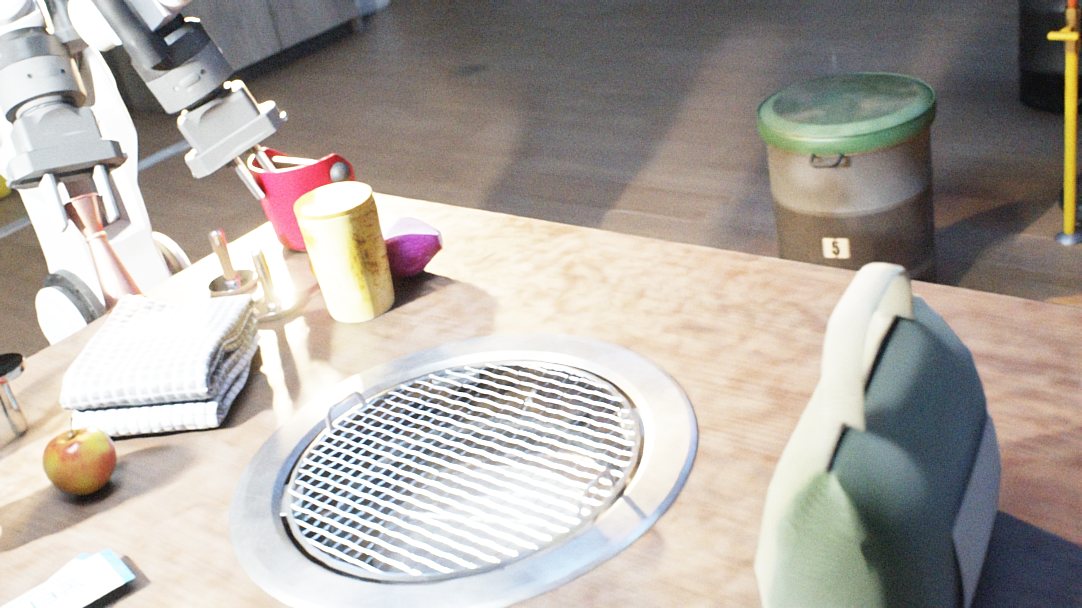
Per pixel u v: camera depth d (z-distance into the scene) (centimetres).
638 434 99.8
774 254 278.7
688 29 448.9
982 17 399.0
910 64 372.5
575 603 83.3
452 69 460.1
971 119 326.3
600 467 96.7
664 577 83.9
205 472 106.8
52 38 131.1
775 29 429.2
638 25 465.9
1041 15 310.8
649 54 430.7
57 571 97.8
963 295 109.4
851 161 223.5
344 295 125.4
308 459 108.4
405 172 371.0
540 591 84.8
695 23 454.1
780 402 99.9
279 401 115.5
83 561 97.5
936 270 258.5
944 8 414.9
